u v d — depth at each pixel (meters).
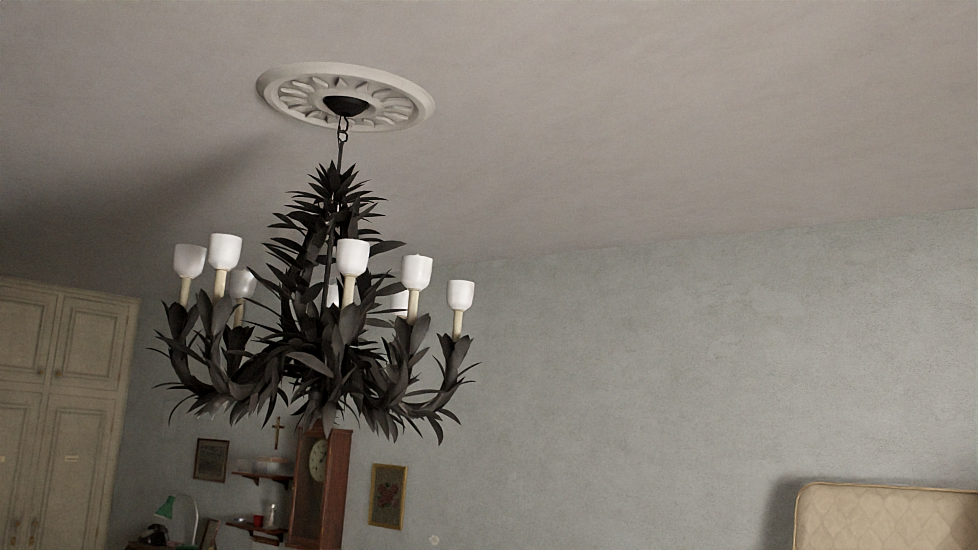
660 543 3.716
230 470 5.818
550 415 4.207
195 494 6.033
